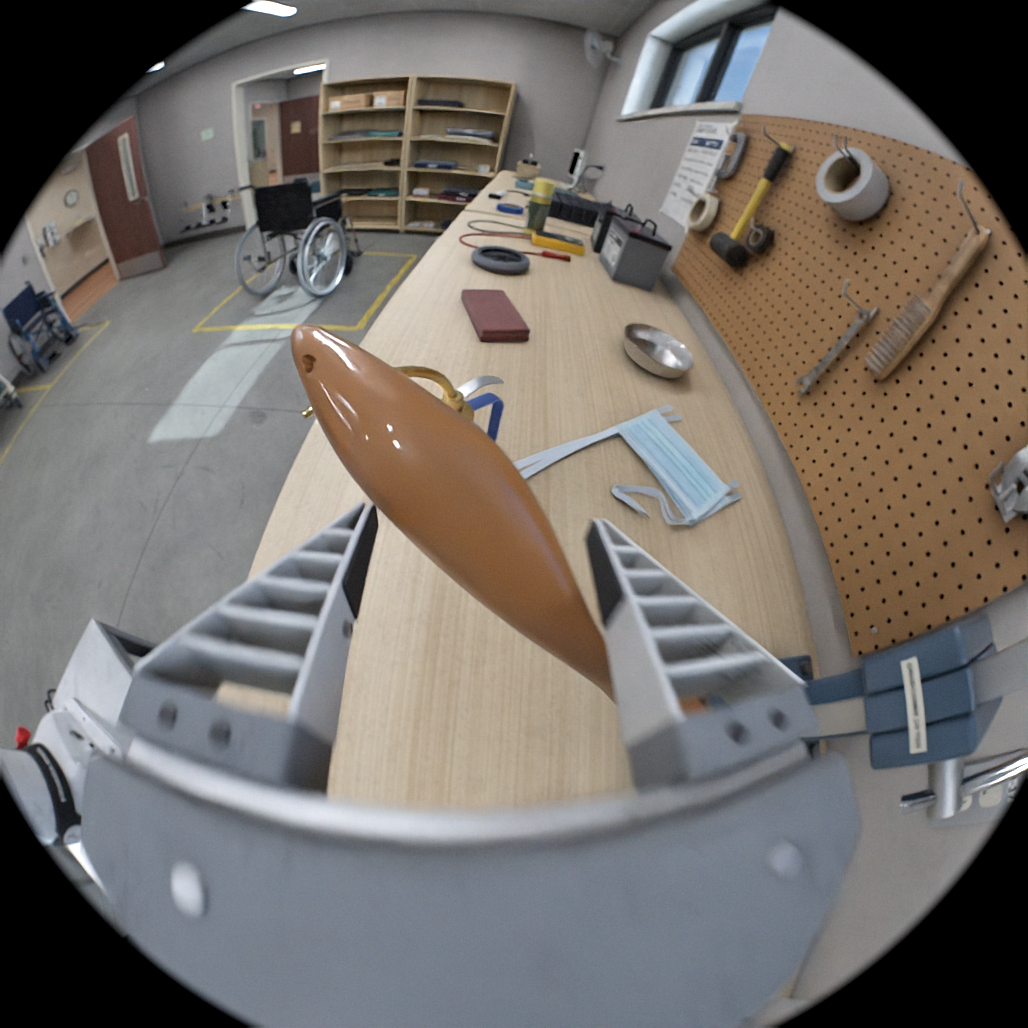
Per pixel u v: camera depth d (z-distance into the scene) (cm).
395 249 271.7
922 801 7.3
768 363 50.0
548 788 25.1
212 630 5.6
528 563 8.6
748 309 54.2
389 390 7.4
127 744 21.6
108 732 21.0
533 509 8.6
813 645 37.1
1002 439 11.7
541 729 27.8
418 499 8.0
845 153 17.8
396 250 270.4
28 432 97.3
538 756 26.5
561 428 46.9
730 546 42.6
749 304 53.8
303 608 7.2
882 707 12.3
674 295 88.1
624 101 122.9
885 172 15.3
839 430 35.6
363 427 7.4
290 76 235.4
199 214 244.7
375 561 32.8
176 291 201.2
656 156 92.5
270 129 506.9
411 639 29.9
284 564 7.2
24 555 69.6
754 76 29.6
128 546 98.0
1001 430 11.7
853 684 22.0
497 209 109.6
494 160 257.8
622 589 8.2
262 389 154.7
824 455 38.4
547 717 28.5
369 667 27.8
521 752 26.5
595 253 96.2
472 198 269.7
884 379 27.3
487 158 255.7
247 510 121.3
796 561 44.3
